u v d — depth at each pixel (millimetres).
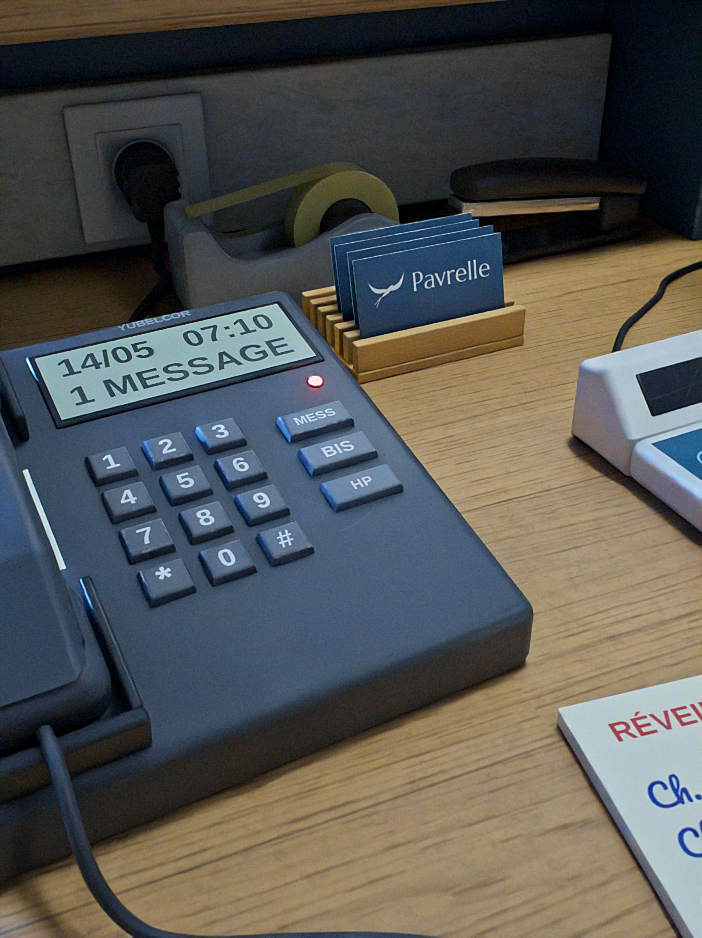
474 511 409
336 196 568
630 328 548
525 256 629
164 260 645
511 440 454
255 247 596
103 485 346
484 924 258
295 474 357
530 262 630
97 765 268
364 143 653
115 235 616
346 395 392
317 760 303
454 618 315
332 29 628
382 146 659
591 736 301
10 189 586
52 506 337
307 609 313
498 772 298
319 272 568
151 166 572
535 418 470
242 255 591
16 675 256
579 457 441
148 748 275
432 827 282
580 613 356
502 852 275
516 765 300
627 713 308
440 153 677
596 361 427
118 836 282
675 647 341
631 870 270
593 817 284
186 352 402
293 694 291
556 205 630
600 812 286
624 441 416
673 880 260
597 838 278
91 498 341
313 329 424
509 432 460
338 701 297
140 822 282
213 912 262
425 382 501
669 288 592
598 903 262
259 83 607
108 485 346
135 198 578
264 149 630
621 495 416
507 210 616
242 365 398
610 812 284
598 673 331
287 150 636
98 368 390
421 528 342
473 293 517
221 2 455
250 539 333
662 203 674
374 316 498
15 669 256
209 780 287
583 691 325
